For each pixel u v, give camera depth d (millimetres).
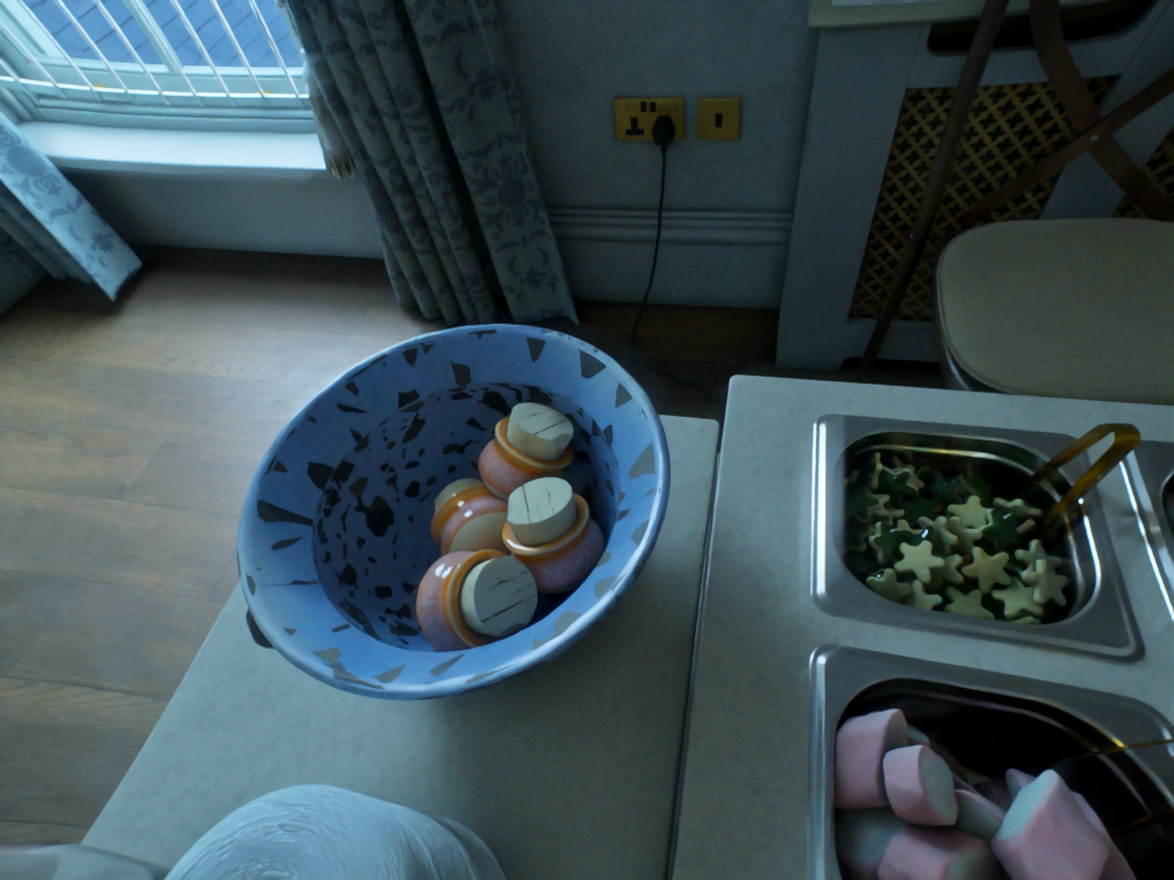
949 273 1036
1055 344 924
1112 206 1152
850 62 1055
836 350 1523
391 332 1837
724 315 1728
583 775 405
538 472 454
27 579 1490
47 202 1853
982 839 361
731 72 1320
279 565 396
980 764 451
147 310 2012
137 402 1782
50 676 1348
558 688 437
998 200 1105
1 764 1263
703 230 1584
